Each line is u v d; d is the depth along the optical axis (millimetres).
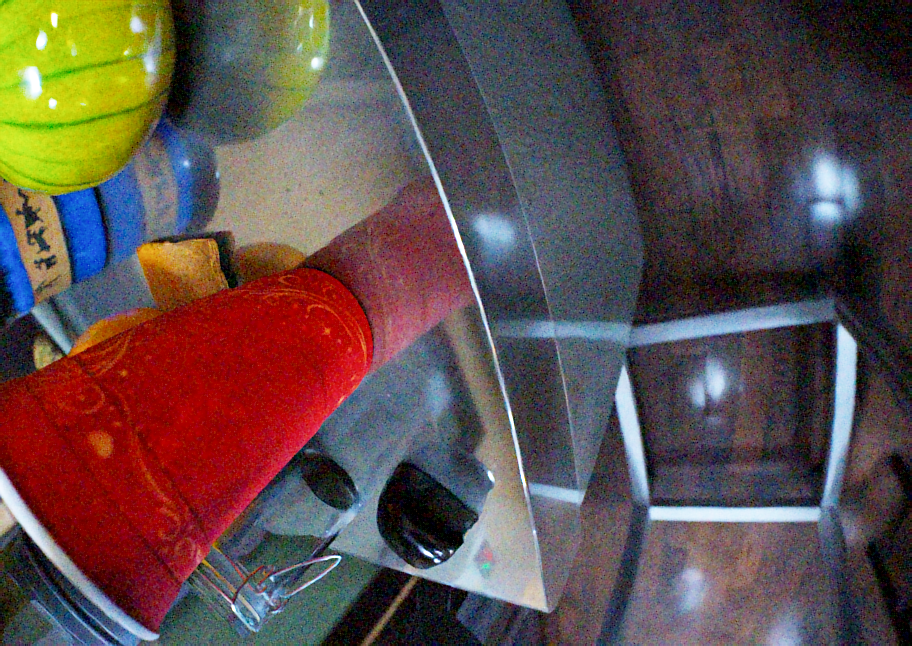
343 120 87
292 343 103
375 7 64
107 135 82
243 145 109
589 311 196
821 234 367
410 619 97
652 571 1059
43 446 60
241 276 152
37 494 56
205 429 84
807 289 437
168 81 85
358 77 76
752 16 225
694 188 486
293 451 115
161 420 77
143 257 175
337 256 119
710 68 330
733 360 614
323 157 98
